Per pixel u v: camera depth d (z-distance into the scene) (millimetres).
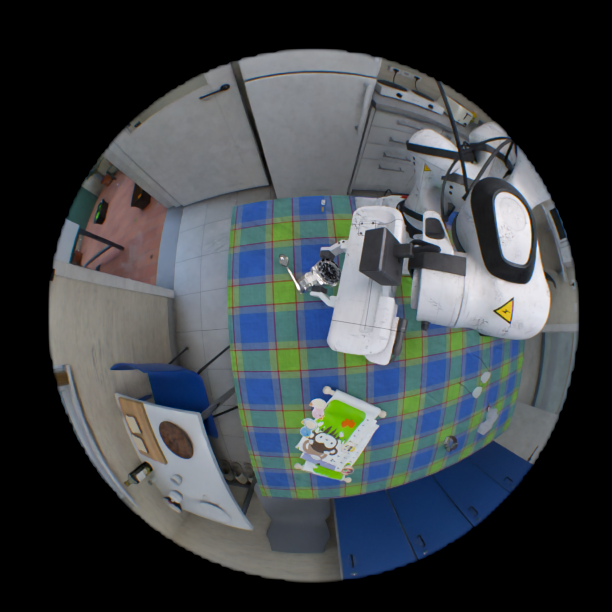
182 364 1286
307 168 954
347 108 482
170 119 369
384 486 544
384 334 200
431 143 201
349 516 542
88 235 695
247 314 569
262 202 583
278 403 560
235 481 1228
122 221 1343
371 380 562
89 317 458
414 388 561
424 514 407
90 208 1251
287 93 380
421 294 166
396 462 549
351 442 536
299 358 565
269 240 578
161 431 537
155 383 821
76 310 354
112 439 403
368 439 546
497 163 132
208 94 301
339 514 566
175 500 457
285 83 315
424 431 554
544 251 653
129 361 751
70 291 298
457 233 197
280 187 1126
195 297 1305
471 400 557
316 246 577
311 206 582
